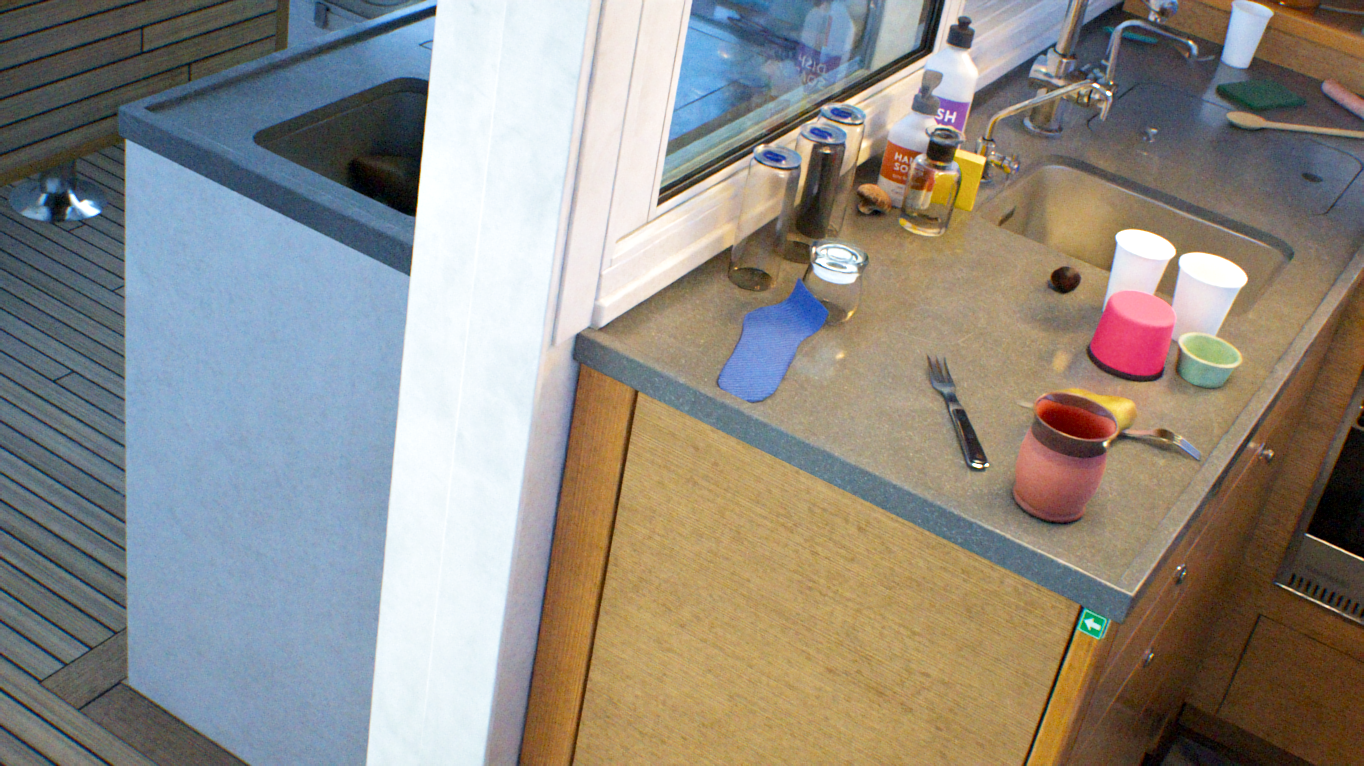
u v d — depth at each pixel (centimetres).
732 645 194.1
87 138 324.3
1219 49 304.9
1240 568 274.1
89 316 344.9
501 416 187.0
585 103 169.1
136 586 251.5
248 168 206.7
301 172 209.8
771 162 196.4
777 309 200.0
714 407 180.8
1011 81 274.4
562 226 173.8
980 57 260.8
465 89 176.0
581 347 187.2
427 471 199.9
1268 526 268.9
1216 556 233.0
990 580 172.9
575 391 192.6
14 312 341.6
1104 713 194.5
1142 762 272.9
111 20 317.4
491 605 199.1
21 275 353.3
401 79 237.9
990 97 267.1
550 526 201.1
